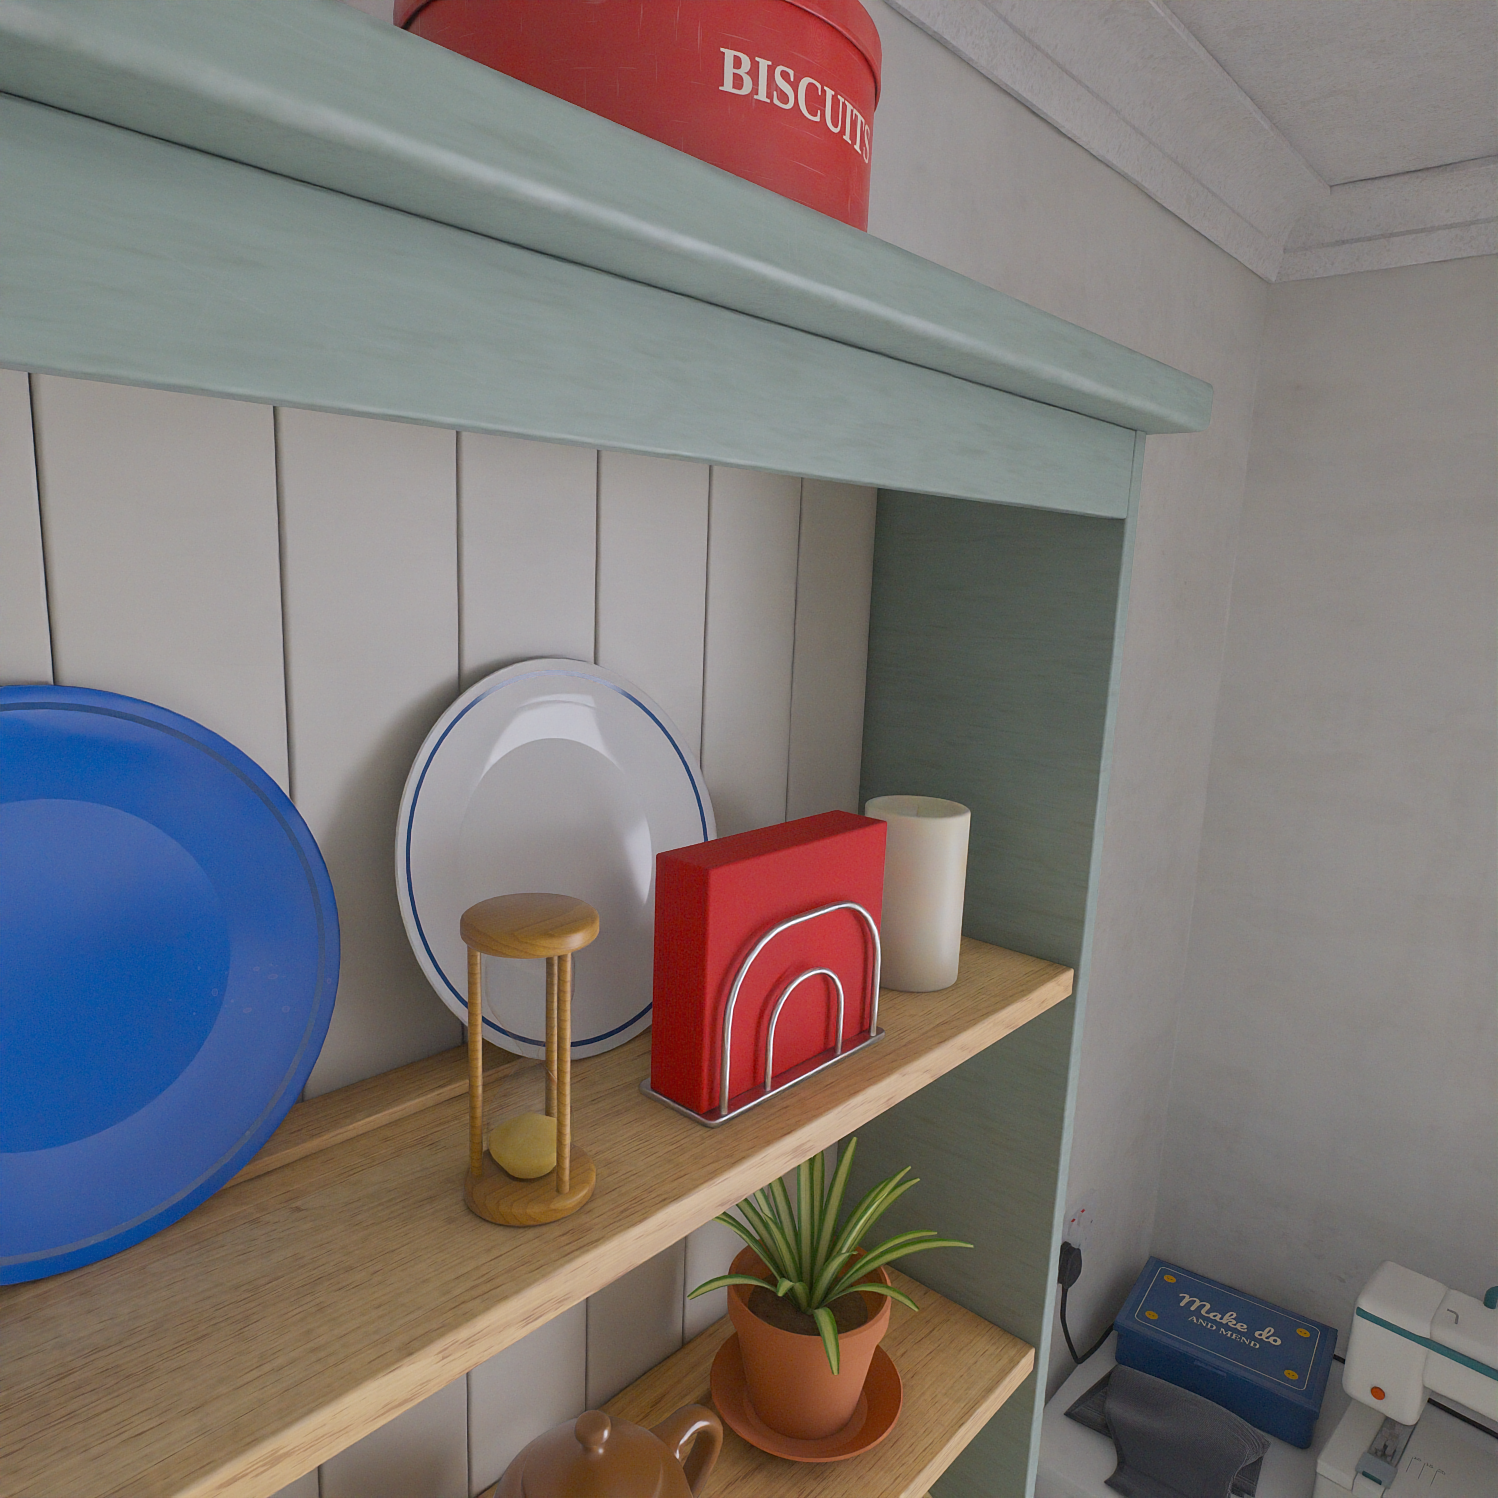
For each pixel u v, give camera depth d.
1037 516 0.715
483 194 0.275
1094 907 0.732
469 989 0.428
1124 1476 1.302
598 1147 0.488
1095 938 1.352
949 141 0.857
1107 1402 1.387
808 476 0.444
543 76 0.359
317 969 0.472
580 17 0.353
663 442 0.372
